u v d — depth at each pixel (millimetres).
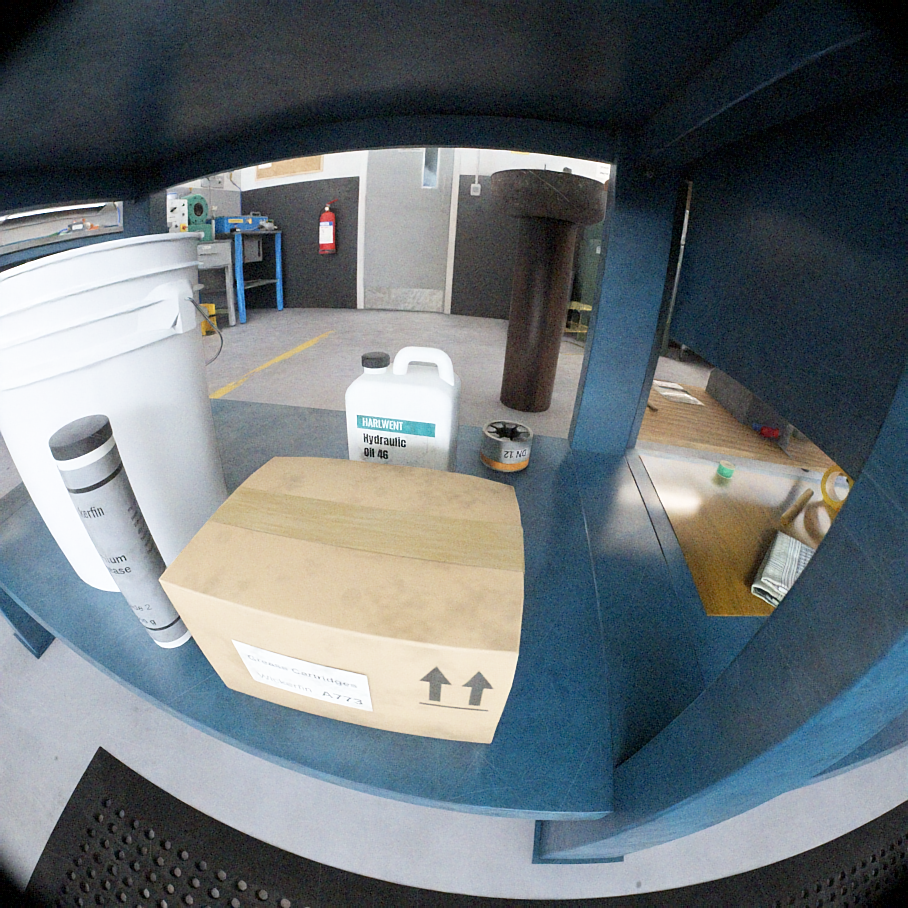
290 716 274
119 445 286
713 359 436
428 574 244
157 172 562
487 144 514
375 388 477
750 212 320
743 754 118
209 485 421
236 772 391
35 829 164
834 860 192
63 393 227
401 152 2754
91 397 249
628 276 565
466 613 220
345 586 229
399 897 277
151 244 249
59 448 183
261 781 389
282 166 2868
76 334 217
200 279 2897
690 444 843
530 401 1529
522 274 1318
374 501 306
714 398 1169
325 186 2967
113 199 512
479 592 234
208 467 417
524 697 312
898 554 72
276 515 280
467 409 1536
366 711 259
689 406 1062
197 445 387
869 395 180
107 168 449
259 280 3178
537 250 1244
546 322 1370
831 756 111
